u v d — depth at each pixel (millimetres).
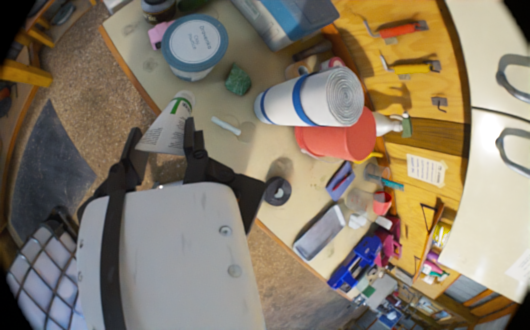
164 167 1161
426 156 537
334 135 424
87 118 800
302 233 687
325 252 793
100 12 555
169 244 63
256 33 440
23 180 430
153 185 1060
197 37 275
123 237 59
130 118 974
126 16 258
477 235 178
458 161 399
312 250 739
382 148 720
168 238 65
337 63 512
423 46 288
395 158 707
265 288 1868
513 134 59
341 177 695
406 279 1343
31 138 472
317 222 679
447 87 304
